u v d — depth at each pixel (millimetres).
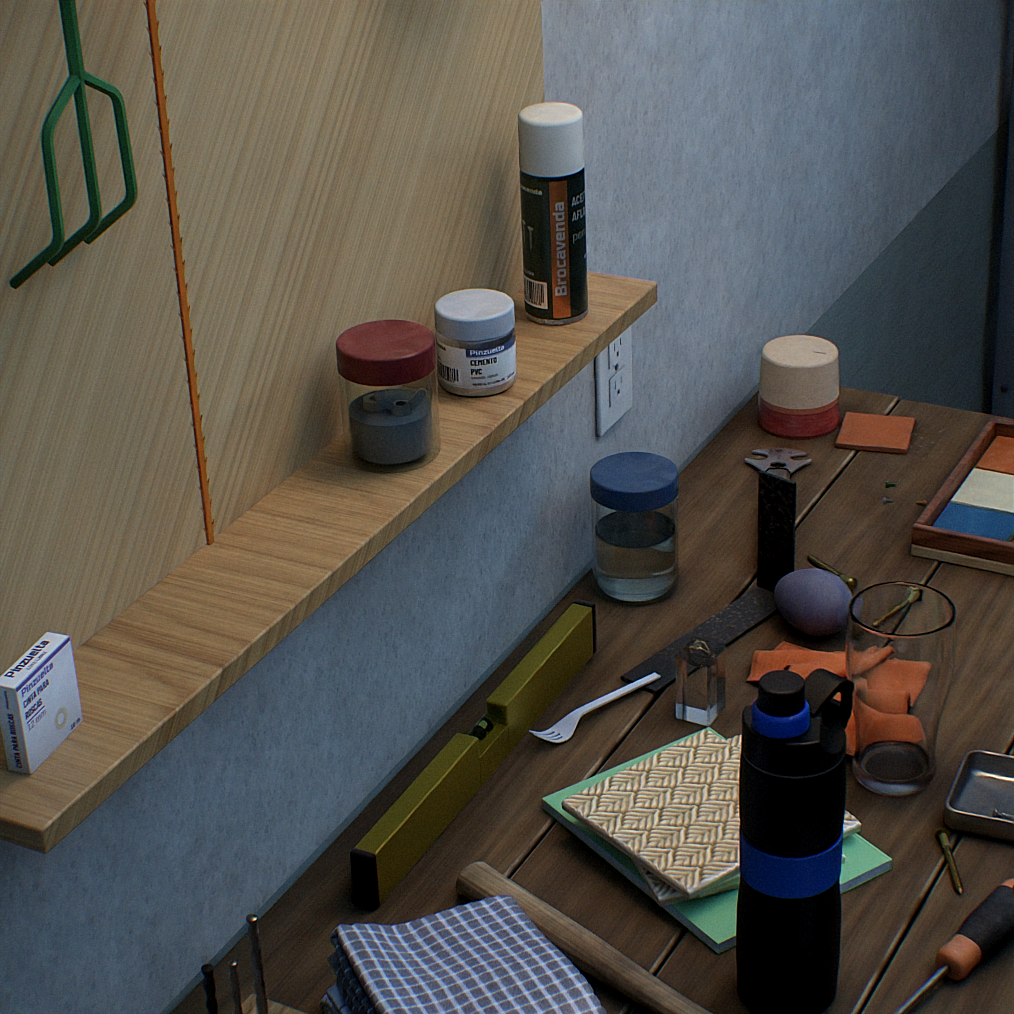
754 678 2024
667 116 2188
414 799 1808
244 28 1508
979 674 2023
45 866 1509
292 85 1573
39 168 1347
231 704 1682
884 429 2428
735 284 2432
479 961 1608
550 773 1918
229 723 1684
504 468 2016
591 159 2055
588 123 2035
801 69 2488
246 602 1513
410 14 1696
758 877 1589
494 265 1896
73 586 1457
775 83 2426
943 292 3145
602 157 2075
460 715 1999
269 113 1554
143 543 1518
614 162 2100
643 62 2115
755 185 2430
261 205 1567
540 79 1906
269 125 1557
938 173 3019
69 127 1365
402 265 1758
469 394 1764
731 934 1712
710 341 2399
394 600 1879
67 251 1352
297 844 1811
